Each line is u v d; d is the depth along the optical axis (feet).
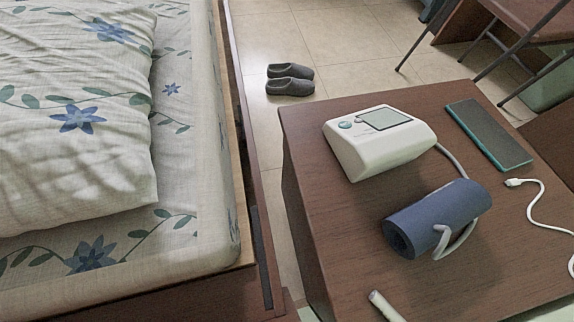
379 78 3.936
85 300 0.773
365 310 0.822
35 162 0.644
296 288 2.278
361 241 0.943
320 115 1.276
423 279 0.883
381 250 0.929
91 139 0.735
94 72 0.865
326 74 3.914
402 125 0.987
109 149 0.744
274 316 1.136
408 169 1.130
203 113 1.156
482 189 0.902
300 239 1.673
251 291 1.184
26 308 0.730
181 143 1.044
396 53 4.322
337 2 5.165
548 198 1.090
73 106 0.755
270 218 2.616
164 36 1.434
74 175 0.678
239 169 1.472
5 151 0.629
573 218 1.046
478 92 1.444
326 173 1.094
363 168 0.901
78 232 0.829
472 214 0.866
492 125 1.267
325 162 1.124
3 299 0.724
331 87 3.759
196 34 1.476
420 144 0.936
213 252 0.841
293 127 1.223
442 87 1.449
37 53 0.807
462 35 4.448
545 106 3.553
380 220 0.992
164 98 1.175
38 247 0.798
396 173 1.115
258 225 1.349
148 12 1.250
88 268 0.774
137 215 0.871
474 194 0.889
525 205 1.065
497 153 1.171
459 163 1.164
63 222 0.695
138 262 0.793
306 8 4.963
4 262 0.770
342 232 0.957
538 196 1.082
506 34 4.600
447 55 4.378
